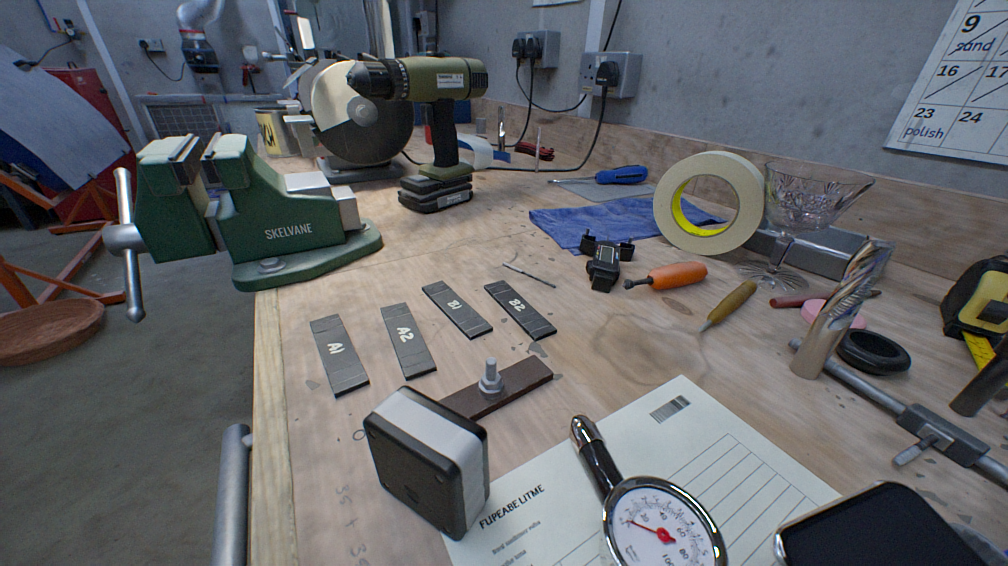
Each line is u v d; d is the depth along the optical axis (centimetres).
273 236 39.6
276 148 85.5
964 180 43.3
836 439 24.6
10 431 120.3
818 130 53.9
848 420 26.0
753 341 33.3
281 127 84.0
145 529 97.0
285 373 28.1
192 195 35.4
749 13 57.8
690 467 22.5
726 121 64.6
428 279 40.9
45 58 262.4
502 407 26.0
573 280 41.7
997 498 21.5
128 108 294.2
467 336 32.2
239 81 321.4
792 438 24.6
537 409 26.0
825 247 50.4
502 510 19.9
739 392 28.0
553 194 69.2
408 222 55.0
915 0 43.2
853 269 25.3
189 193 34.8
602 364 30.1
